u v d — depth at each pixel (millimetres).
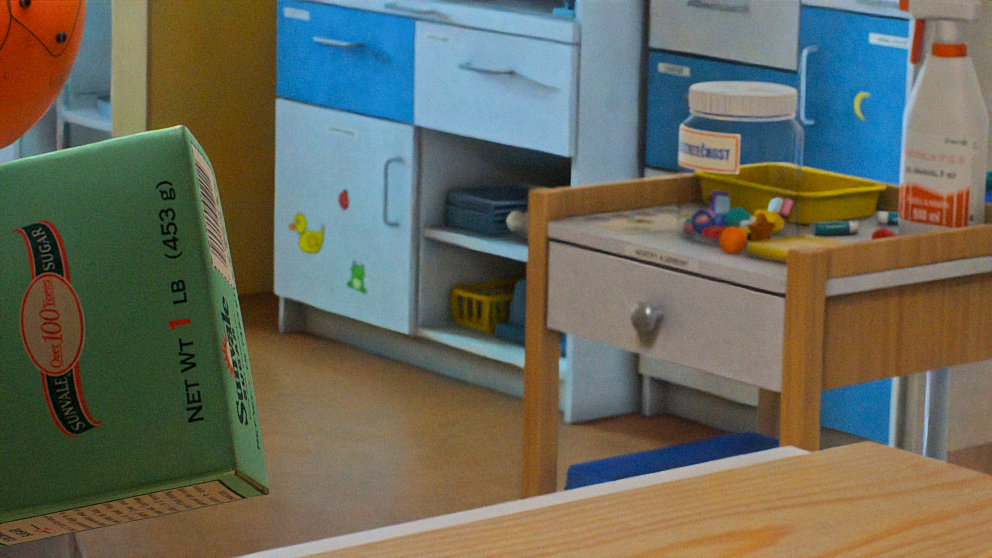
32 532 734
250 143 6502
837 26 5047
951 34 2914
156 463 712
